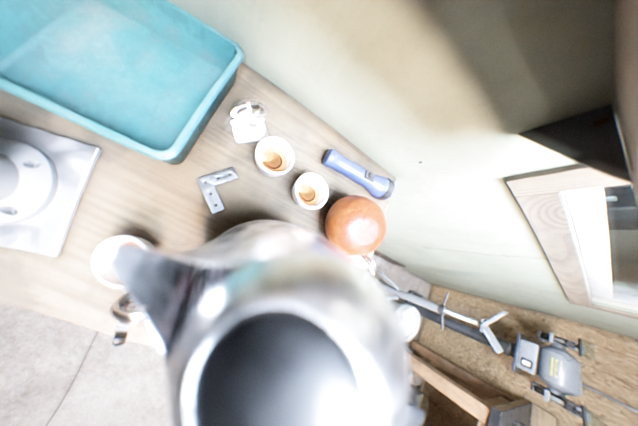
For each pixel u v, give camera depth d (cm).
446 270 106.3
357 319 6.1
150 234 21.8
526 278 63.0
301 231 12.8
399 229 74.1
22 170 14.6
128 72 21.2
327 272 7.5
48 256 16.9
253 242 10.3
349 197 27.3
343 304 6.4
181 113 24.0
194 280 14.0
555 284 55.9
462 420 112.5
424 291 182.5
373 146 35.7
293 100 32.1
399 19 16.1
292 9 18.9
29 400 62.3
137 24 21.7
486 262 66.4
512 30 12.9
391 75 21.8
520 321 114.6
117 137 16.5
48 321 67.4
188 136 19.6
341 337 5.6
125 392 77.2
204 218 24.8
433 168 33.9
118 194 20.6
